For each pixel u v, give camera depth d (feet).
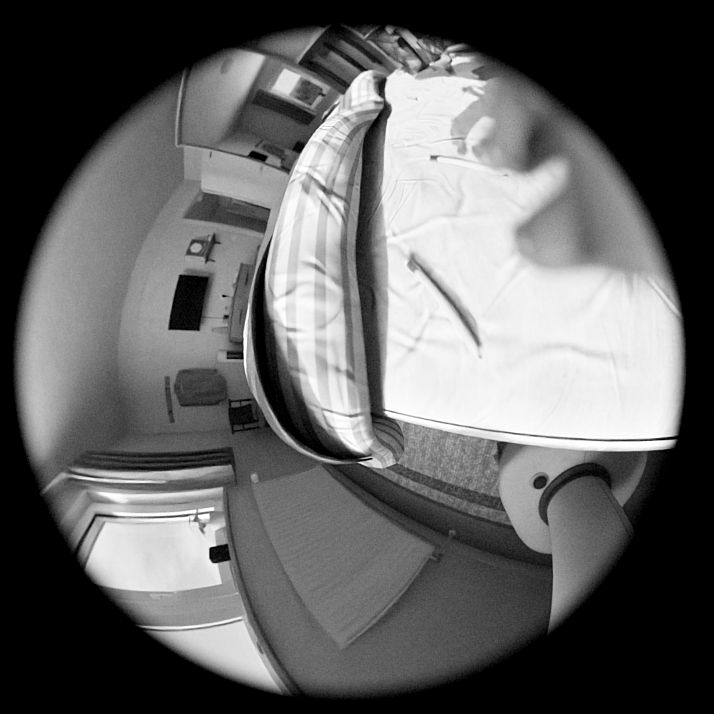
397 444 0.735
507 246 0.173
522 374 0.183
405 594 0.576
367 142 0.431
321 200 0.295
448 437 1.735
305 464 3.955
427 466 1.910
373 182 0.445
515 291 0.182
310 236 0.324
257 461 3.696
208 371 4.778
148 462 1.368
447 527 1.405
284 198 0.302
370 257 0.487
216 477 2.143
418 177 0.288
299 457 4.297
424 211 0.308
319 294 0.350
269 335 0.416
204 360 4.823
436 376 0.332
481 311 0.245
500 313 0.214
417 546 1.199
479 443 1.394
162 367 3.518
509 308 0.198
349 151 0.259
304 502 2.232
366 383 0.413
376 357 0.475
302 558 1.063
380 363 0.463
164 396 3.523
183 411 4.063
